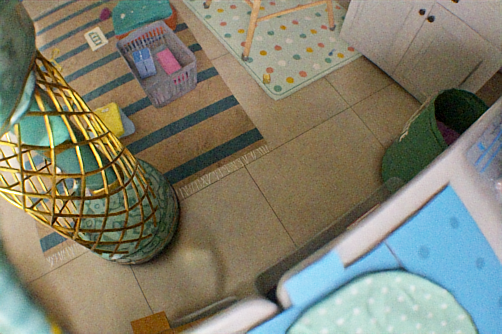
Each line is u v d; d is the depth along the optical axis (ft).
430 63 3.761
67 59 4.687
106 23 5.110
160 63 4.461
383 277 0.950
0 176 1.593
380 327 0.873
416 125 2.919
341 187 3.729
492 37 2.719
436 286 0.927
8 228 3.314
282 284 0.994
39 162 3.767
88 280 3.111
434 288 0.923
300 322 0.885
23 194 1.461
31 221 3.387
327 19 5.198
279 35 4.935
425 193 1.135
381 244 1.021
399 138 3.330
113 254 2.580
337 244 1.046
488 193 1.133
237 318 0.924
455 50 3.282
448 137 2.816
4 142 1.172
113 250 2.736
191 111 4.180
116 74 4.496
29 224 3.366
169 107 4.205
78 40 4.910
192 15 5.177
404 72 4.281
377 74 4.620
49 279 3.068
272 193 3.682
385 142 4.041
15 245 3.218
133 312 2.984
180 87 4.357
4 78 0.965
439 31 3.316
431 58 3.693
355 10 4.270
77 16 5.265
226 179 3.753
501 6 2.389
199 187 3.697
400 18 3.701
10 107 1.071
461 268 0.966
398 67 4.320
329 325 0.882
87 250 3.276
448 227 1.044
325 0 4.426
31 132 1.732
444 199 1.098
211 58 4.665
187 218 3.516
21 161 1.305
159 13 4.446
